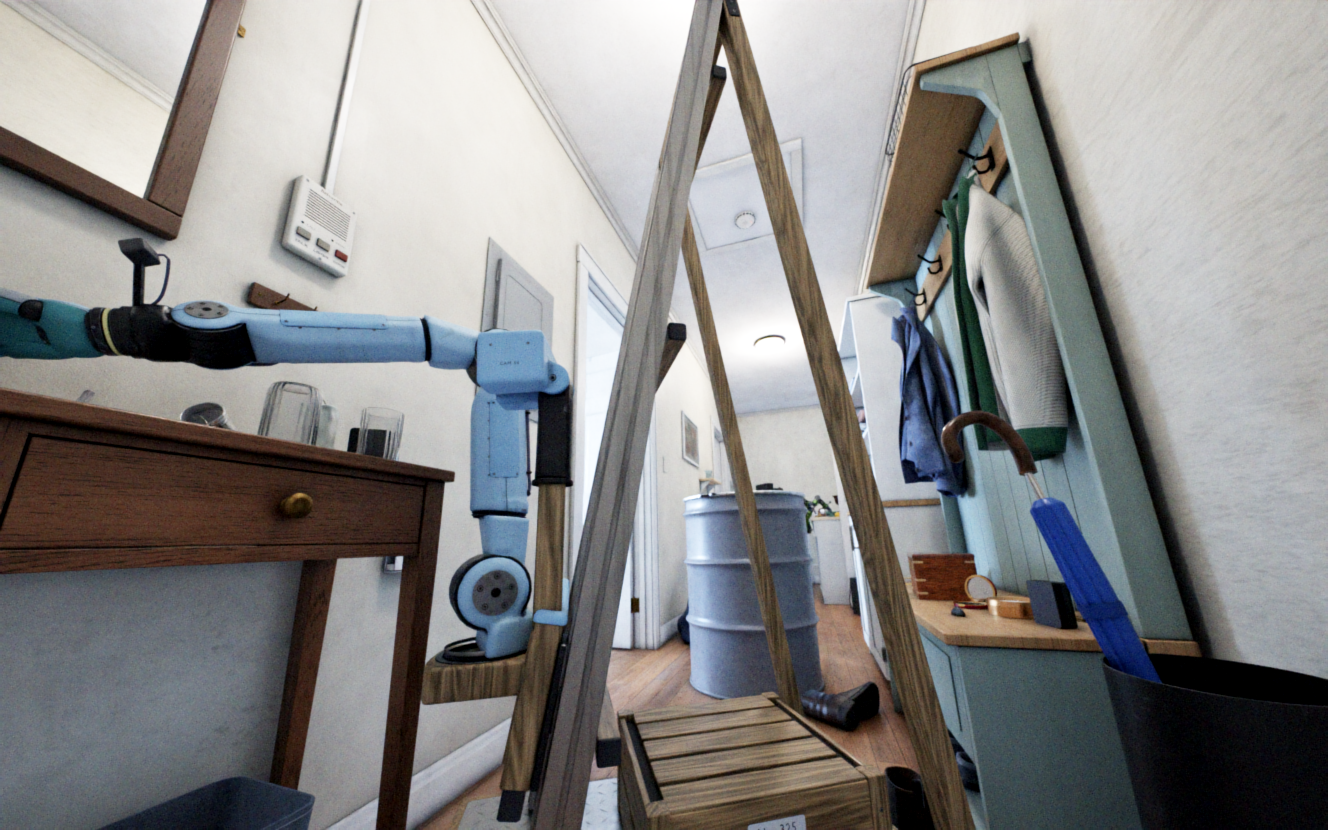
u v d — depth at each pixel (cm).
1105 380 80.0
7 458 36.2
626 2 156.0
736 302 356.0
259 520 52.4
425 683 60.4
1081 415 80.4
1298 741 40.6
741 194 244.0
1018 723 73.4
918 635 57.1
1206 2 59.0
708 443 474.5
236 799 64.8
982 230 100.4
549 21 161.1
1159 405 73.3
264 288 81.0
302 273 89.1
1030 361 88.7
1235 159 57.4
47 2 59.6
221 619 71.6
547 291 180.0
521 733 43.4
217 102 78.1
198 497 47.4
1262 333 56.3
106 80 64.2
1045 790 70.5
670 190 64.5
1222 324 61.3
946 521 164.8
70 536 38.9
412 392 111.9
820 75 182.6
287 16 91.2
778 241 71.3
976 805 90.5
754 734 70.6
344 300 97.0
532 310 164.6
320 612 80.6
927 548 174.7
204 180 75.2
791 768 59.9
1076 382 81.4
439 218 127.0
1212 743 44.0
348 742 88.6
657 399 312.6
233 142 79.8
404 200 115.6
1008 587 129.5
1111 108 77.0
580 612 47.5
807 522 478.2
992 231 100.7
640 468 53.1
